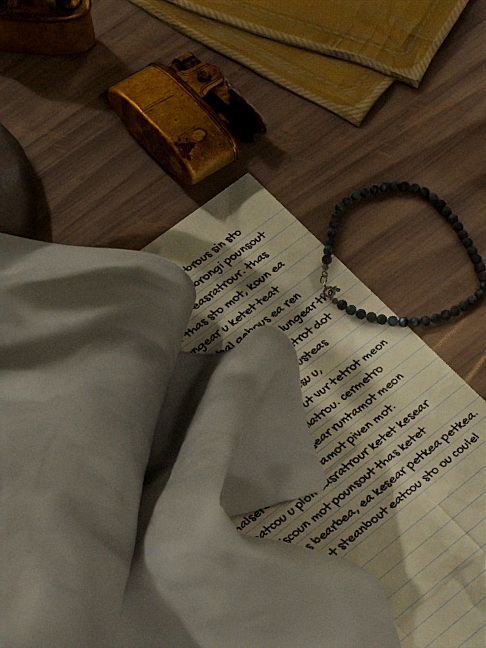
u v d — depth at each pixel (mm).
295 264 618
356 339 605
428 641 557
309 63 654
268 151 640
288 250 620
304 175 635
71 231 626
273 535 574
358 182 633
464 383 597
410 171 635
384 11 660
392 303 612
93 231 626
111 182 635
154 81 630
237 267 618
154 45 661
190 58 641
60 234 625
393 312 610
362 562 569
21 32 646
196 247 621
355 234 624
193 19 664
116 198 632
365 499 579
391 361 601
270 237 623
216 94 632
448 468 583
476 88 650
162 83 629
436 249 621
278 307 610
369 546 572
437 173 635
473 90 650
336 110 645
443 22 656
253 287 614
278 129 644
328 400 595
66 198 632
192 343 605
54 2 640
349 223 626
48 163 639
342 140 641
